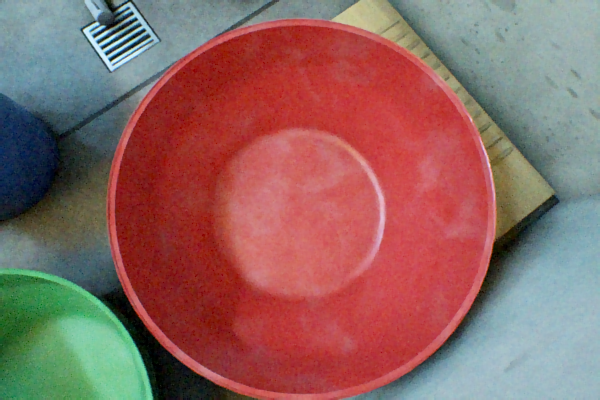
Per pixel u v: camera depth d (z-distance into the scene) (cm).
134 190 48.2
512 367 33.1
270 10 70.5
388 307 52.1
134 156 47.7
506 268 53.3
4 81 67.5
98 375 57.8
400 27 68.0
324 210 62.8
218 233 61.8
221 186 63.4
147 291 44.5
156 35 70.8
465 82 65.5
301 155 64.7
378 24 68.1
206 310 51.1
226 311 52.9
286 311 56.8
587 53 44.3
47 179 62.0
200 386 57.7
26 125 56.5
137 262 45.6
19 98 66.9
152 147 50.7
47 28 69.6
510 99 59.0
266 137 65.0
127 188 46.9
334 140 65.0
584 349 29.4
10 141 51.9
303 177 63.9
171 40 69.2
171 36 69.3
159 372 58.1
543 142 58.6
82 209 63.0
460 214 49.3
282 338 51.6
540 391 28.5
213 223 61.8
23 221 62.6
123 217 45.6
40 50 68.7
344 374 43.3
